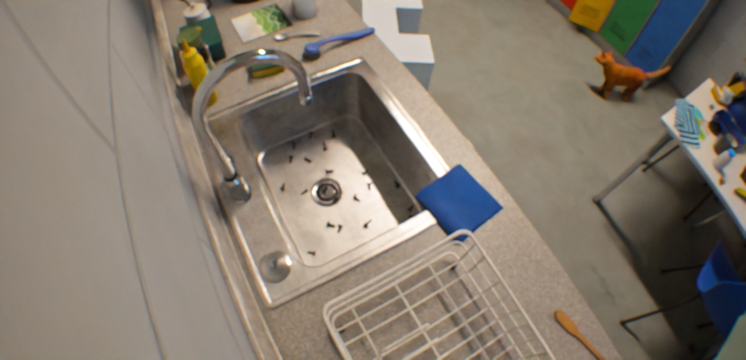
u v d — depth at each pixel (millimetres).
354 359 633
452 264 705
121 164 313
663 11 1900
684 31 1819
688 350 1428
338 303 683
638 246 1726
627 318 1533
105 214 238
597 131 2109
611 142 2073
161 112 606
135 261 259
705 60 2038
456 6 2666
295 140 1068
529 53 2434
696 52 2086
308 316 668
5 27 148
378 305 684
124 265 236
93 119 276
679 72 2311
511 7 2724
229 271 584
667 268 1662
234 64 492
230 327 450
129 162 339
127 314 207
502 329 645
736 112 1205
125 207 284
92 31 336
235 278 606
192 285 381
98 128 282
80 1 312
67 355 127
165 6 1148
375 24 1566
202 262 472
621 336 1490
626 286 1616
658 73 2070
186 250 421
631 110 2234
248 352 472
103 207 239
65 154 204
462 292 700
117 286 211
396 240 746
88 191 223
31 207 145
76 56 271
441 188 804
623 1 2160
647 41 2137
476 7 2680
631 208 1842
